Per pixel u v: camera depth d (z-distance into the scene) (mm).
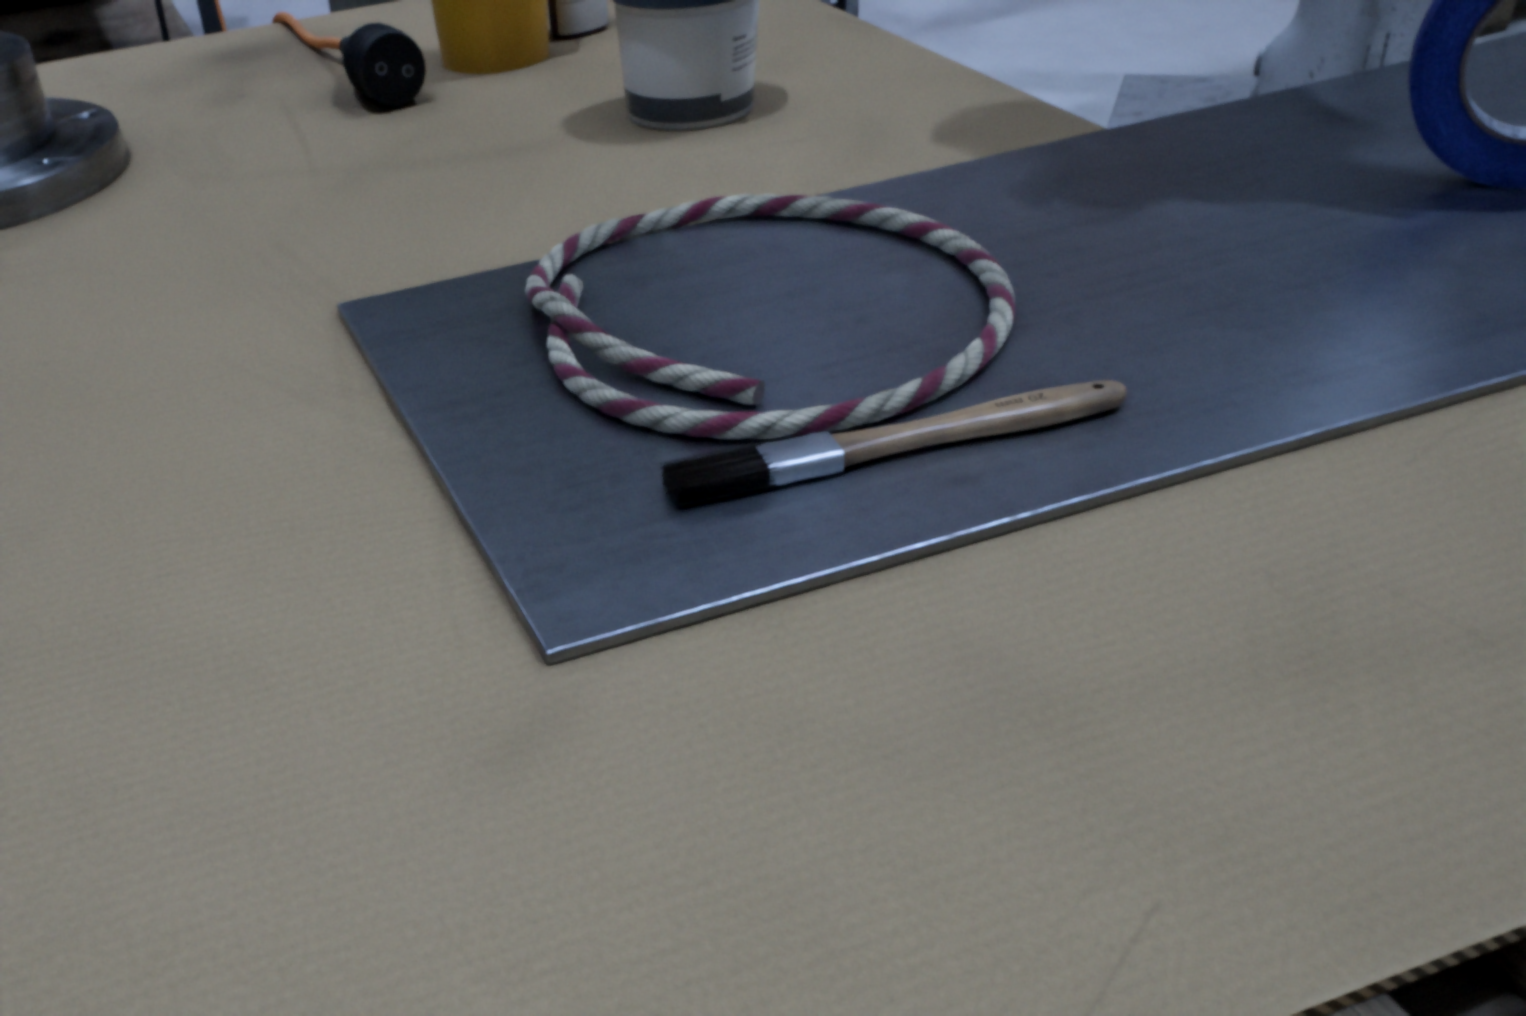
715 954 378
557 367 628
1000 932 376
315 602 525
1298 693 439
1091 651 464
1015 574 500
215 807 441
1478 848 385
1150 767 419
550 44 1077
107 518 585
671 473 544
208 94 1050
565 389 628
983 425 556
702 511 540
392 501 577
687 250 736
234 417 646
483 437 600
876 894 390
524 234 789
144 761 461
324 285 756
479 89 1004
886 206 758
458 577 530
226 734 469
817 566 505
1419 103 695
